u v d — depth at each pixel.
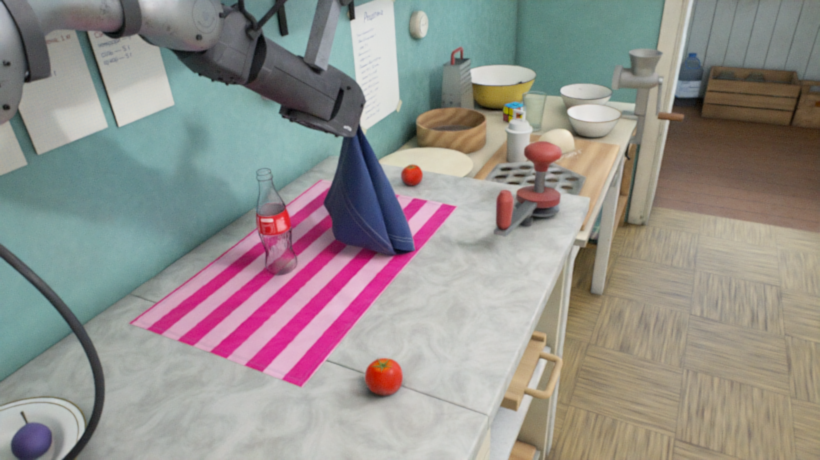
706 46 3.845
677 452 1.570
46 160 0.738
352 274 0.903
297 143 1.210
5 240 0.711
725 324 2.007
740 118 3.647
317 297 0.856
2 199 0.698
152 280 0.918
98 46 0.767
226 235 1.030
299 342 0.771
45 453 0.627
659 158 2.437
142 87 0.840
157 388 0.711
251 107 1.062
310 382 0.707
